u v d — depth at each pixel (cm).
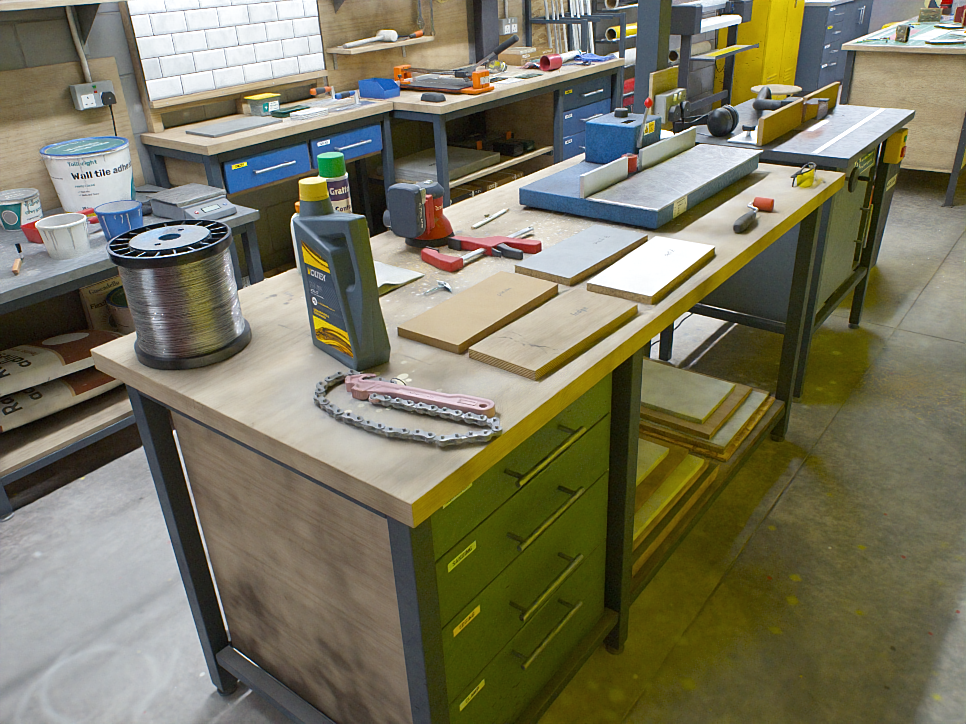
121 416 268.7
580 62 455.9
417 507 100.9
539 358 129.3
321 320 135.4
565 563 158.4
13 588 218.8
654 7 245.8
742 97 736.5
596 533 167.1
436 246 184.2
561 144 437.1
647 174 210.6
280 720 177.5
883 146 304.5
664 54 254.5
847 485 244.1
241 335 141.5
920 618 196.1
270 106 343.6
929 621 195.1
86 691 186.8
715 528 228.9
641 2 247.7
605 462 161.4
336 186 170.1
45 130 290.9
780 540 223.3
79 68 294.8
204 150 296.8
